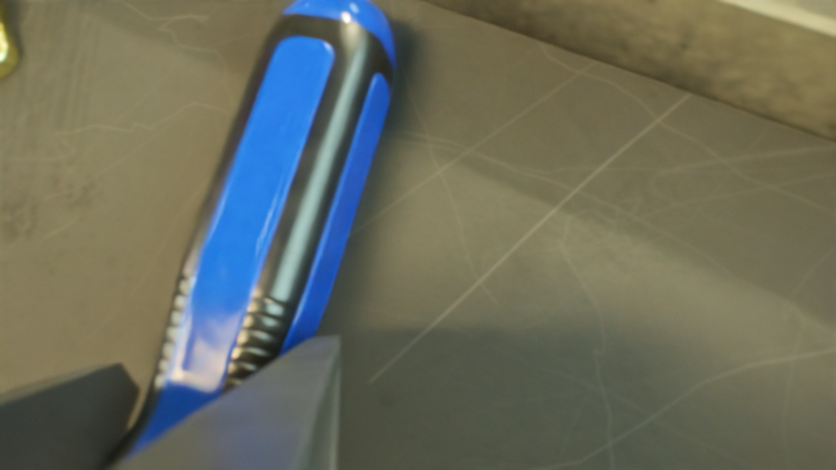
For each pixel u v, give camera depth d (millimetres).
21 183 160
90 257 150
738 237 125
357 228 140
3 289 151
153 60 164
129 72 164
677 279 124
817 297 119
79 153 159
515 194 136
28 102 168
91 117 162
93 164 158
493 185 137
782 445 112
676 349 121
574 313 126
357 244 139
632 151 134
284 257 112
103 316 144
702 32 117
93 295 146
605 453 117
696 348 120
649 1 117
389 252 137
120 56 167
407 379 128
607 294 126
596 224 131
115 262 148
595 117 138
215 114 156
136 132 158
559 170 135
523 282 130
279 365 92
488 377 125
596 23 131
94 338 143
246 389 76
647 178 132
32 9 178
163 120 158
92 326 144
